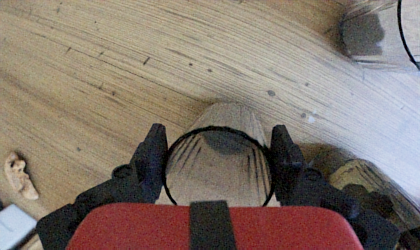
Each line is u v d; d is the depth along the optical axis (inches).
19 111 10.06
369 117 7.90
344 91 7.79
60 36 8.62
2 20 8.76
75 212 3.55
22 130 10.36
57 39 8.68
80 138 9.86
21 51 9.08
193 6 7.69
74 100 9.36
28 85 9.53
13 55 9.21
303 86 7.97
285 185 4.47
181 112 8.85
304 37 7.49
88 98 9.24
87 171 10.33
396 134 7.89
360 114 7.92
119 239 2.46
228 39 7.88
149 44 8.28
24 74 9.40
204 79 8.39
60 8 8.26
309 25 7.35
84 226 2.64
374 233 3.00
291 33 7.52
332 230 2.56
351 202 3.49
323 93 7.93
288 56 7.76
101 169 10.16
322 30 7.32
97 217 2.80
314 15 7.22
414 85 7.25
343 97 7.86
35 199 11.71
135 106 9.04
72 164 10.37
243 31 7.73
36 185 11.32
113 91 8.99
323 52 7.53
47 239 2.93
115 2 7.96
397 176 8.35
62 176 10.72
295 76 7.92
